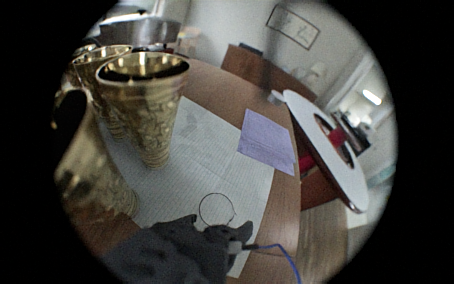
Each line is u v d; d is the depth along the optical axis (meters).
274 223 0.184
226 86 0.465
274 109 0.495
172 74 0.116
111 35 0.197
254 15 1.222
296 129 0.580
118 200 0.068
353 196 0.383
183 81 0.085
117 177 0.070
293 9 0.923
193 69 0.484
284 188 0.245
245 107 0.404
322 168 0.448
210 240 0.061
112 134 0.156
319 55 1.271
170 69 0.113
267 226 0.177
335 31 0.845
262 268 0.122
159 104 0.079
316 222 0.998
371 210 1.342
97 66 0.063
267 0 0.957
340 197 0.384
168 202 0.155
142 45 0.271
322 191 0.832
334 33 0.879
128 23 0.171
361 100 3.345
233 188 0.207
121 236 0.094
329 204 1.254
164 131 0.113
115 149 0.164
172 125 0.124
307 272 0.565
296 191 0.250
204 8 1.294
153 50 0.381
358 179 0.561
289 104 0.716
